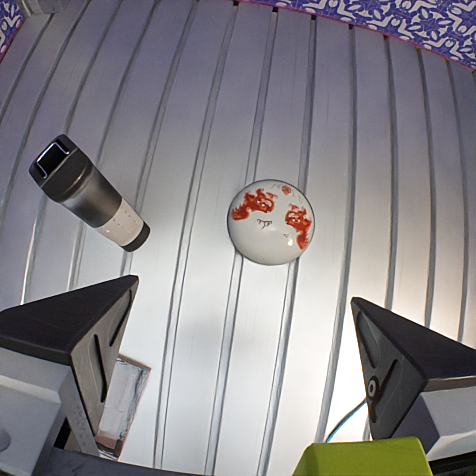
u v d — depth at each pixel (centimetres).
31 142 36.8
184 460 32.5
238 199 35.2
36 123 37.2
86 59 39.3
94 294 9.9
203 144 39.8
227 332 36.6
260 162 38.8
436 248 39.1
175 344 34.7
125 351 34.1
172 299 36.1
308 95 42.2
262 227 33.9
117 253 35.7
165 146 38.1
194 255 36.4
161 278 35.7
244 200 34.8
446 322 37.7
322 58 42.2
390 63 43.9
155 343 34.5
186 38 41.0
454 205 40.4
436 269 38.7
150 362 34.2
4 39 37.3
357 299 12.5
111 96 38.6
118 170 37.2
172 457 32.5
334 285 37.2
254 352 35.3
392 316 10.8
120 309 10.5
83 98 38.3
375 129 41.0
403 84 42.9
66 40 40.1
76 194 20.8
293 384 35.1
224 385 35.3
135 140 37.9
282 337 37.0
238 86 40.2
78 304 8.9
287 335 36.3
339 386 35.4
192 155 38.2
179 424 33.3
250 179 39.6
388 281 39.1
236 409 34.1
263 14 42.8
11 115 37.1
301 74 41.4
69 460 5.2
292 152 39.3
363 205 39.1
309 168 39.2
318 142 39.9
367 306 11.7
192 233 36.8
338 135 40.3
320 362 35.7
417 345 8.5
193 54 40.5
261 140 39.2
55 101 37.9
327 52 42.5
